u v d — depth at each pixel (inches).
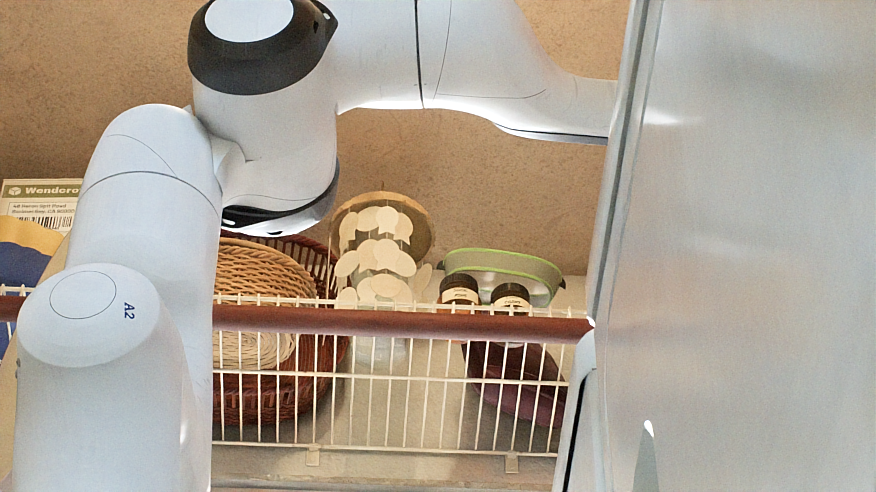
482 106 63.34
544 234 117.57
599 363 38.46
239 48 57.85
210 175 58.43
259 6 58.55
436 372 113.57
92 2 105.50
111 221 55.44
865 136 18.79
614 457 35.22
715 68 26.83
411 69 61.90
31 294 50.20
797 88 21.78
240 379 105.05
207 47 58.20
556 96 64.24
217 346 103.49
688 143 28.76
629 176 35.34
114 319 48.90
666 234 30.43
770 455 22.38
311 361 113.21
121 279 49.84
